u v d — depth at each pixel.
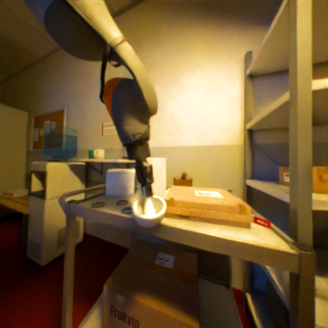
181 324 0.374
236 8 0.759
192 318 0.383
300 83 0.326
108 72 1.175
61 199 0.457
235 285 0.718
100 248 1.133
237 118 0.739
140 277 0.514
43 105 1.627
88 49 0.209
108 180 0.543
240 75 0.740
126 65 0.224
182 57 0.887
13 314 0.638
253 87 0.712
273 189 0.430
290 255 0.218
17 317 0.627
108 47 0.194
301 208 0.318
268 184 0.525
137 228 0.329
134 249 0.677
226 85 0.768
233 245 0.249
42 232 0.899
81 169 1.168
